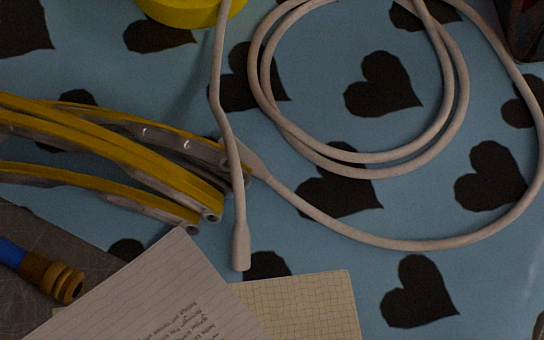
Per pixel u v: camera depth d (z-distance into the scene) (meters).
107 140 0.613
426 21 0.720
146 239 0.642
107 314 0.617
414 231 0.654
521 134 0.692
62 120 0.610
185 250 0.634
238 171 0.613
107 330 0.612
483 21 0.729
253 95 0.689
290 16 0.722
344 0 0.741
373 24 0.732
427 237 0.653
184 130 0.682
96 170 0.664
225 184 0.640
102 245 0.638
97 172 0.663
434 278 0.639
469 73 0.716
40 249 0.636
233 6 0.715
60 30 0.715
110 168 0.665
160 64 0.706
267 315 0.621
